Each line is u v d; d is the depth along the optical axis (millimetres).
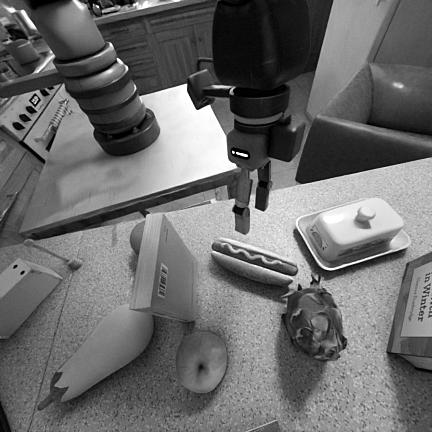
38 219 475
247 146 146
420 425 222
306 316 224
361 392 243
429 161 428
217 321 306
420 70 987
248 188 179
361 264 327
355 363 259
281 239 370
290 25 102
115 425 254
